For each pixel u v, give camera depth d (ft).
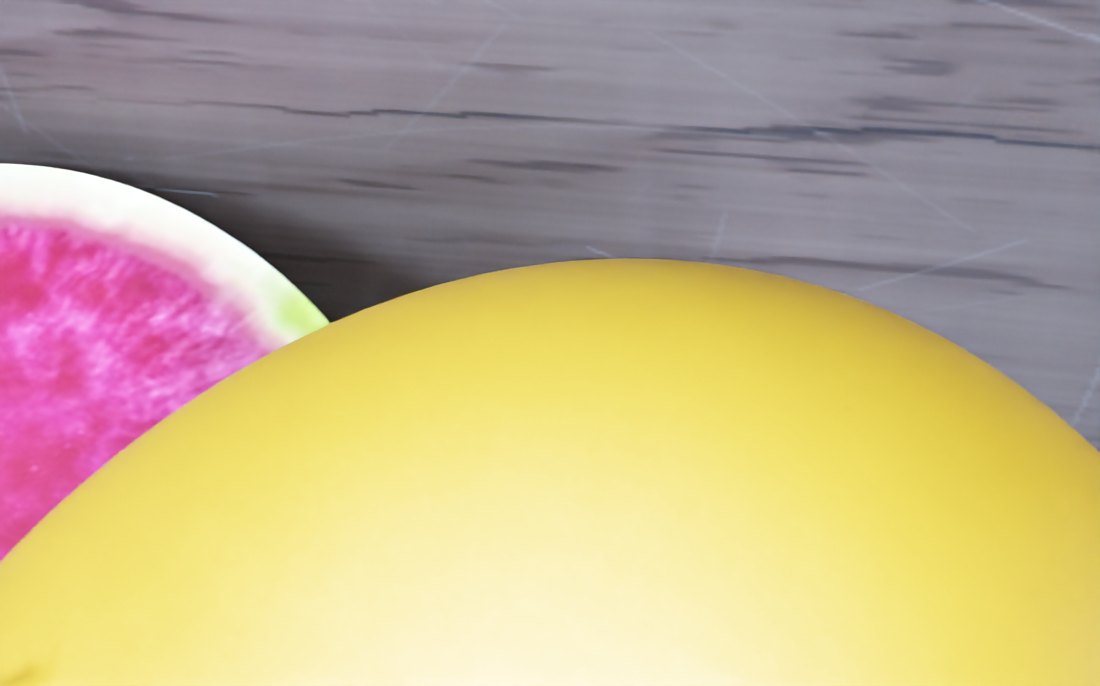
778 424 0.260
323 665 0.253
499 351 0.274
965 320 0.659
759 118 0.619
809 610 0.245
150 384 0.651
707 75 0.612
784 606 0.244
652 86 0.619
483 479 0.256
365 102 0.648
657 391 0.262
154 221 0.667
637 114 0.628
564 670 0.241
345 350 0.293
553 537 0.249
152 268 0.662
